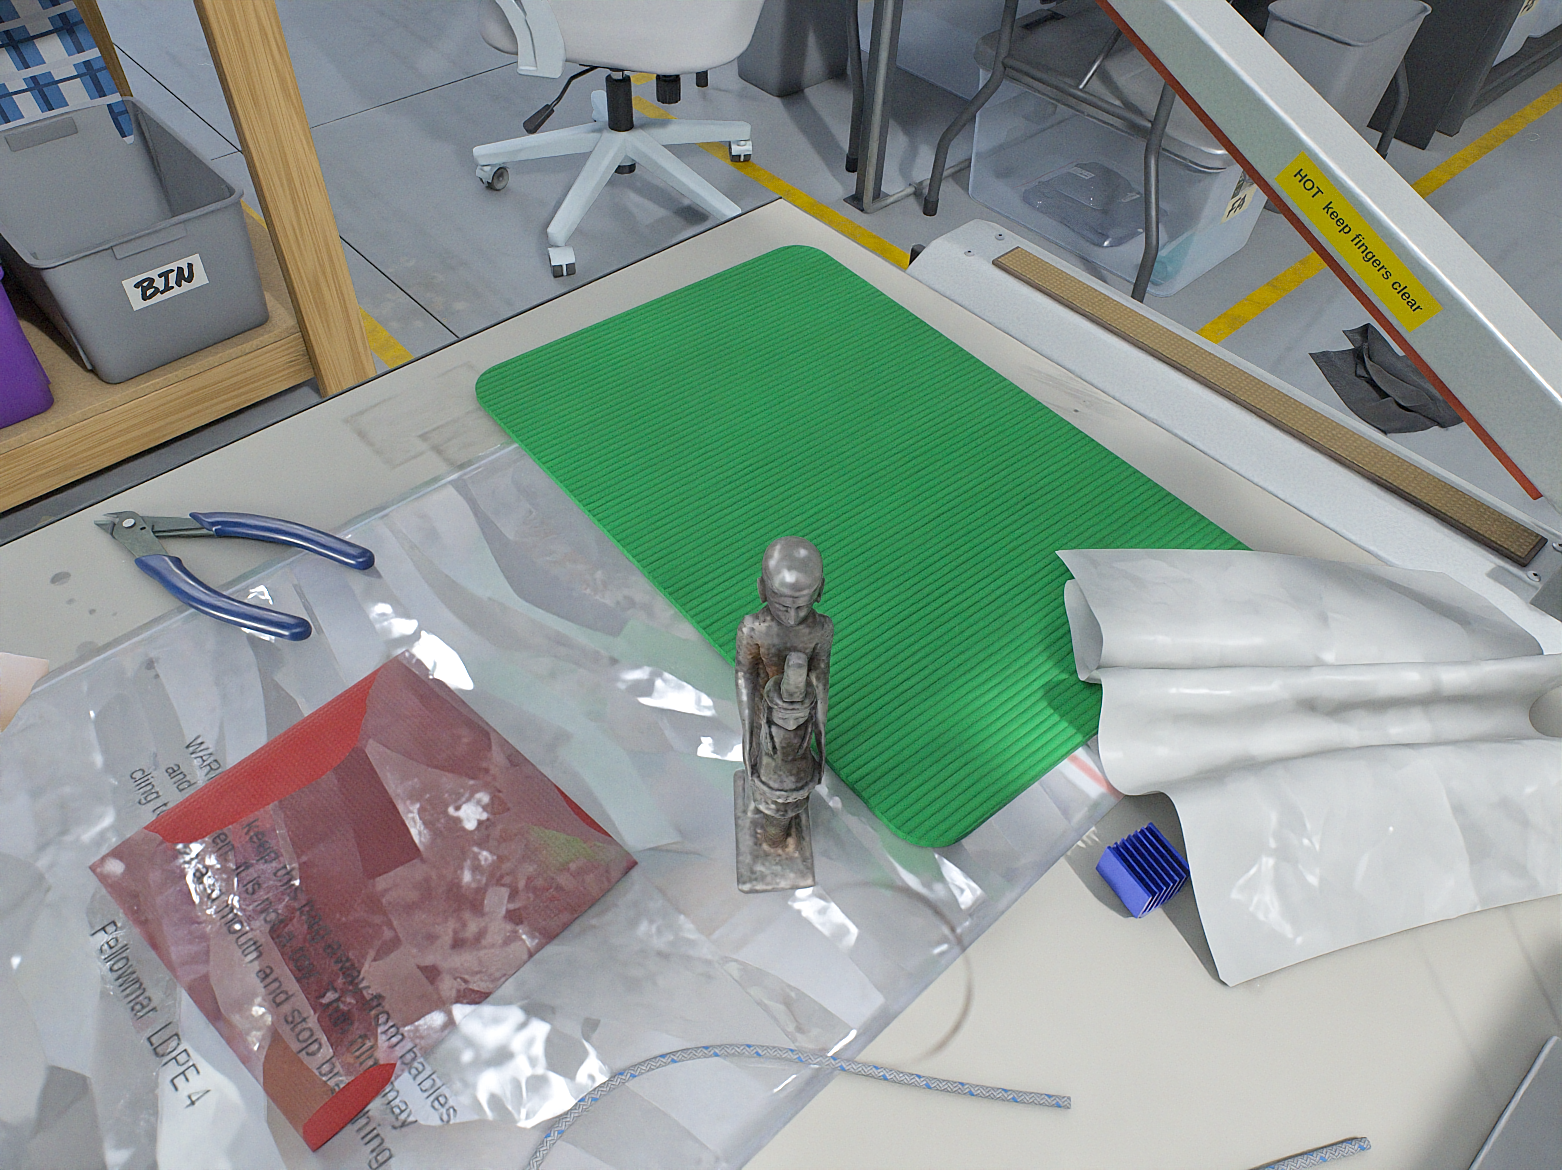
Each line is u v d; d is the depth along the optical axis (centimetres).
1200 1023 36.7
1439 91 260.4
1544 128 278.1
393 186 238.1
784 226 67.2
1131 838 38.8
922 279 67.0
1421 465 56.0
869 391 56.6
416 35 286.0
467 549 48.9
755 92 273.2
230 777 40.7
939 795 41.3
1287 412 57.7
